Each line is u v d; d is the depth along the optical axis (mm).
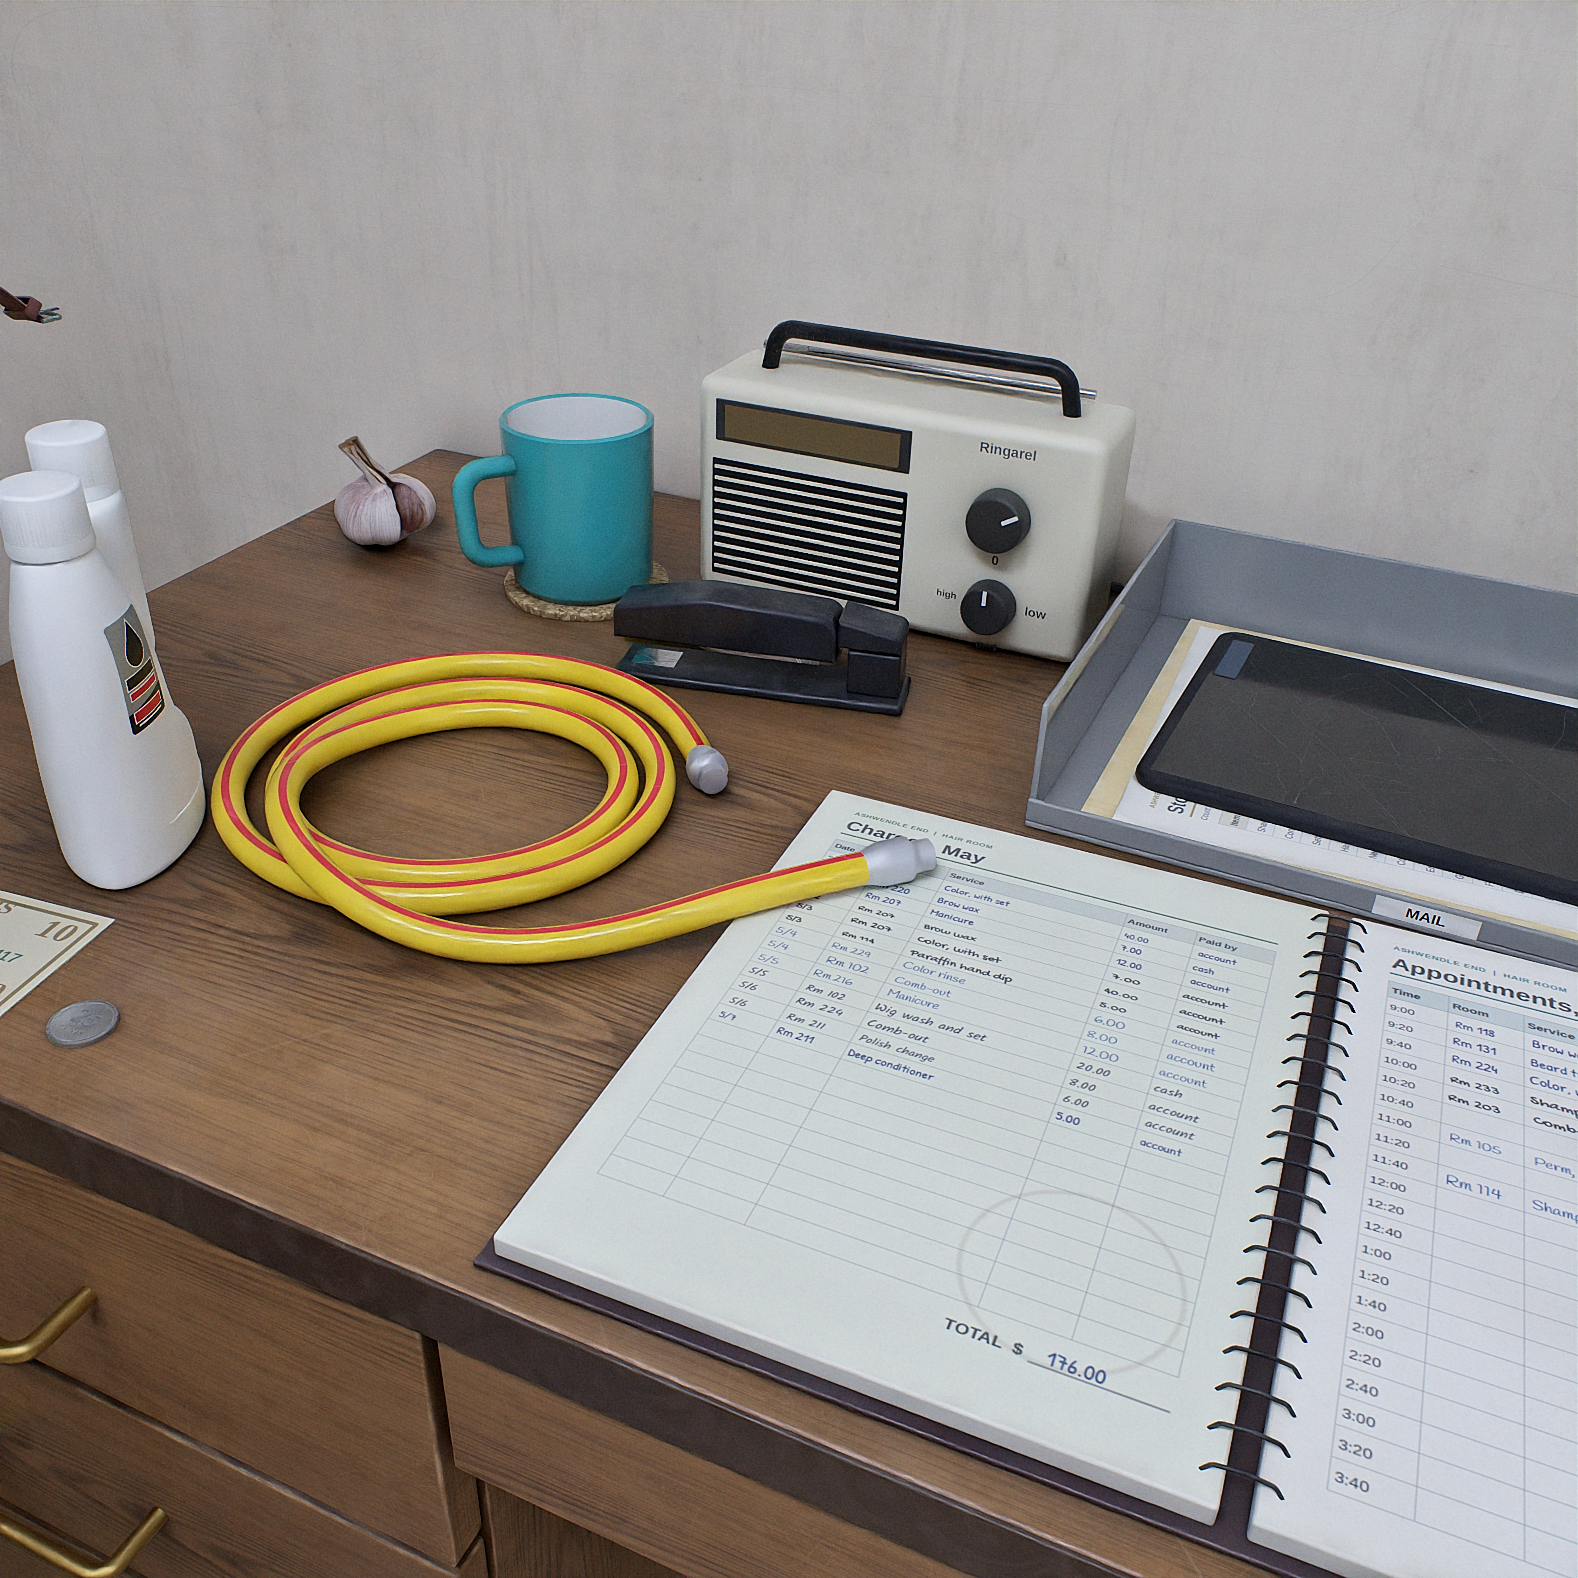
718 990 544
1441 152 724
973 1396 403
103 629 553
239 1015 542
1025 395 786
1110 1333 422
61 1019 535
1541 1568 367
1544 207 717
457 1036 536
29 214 1119
